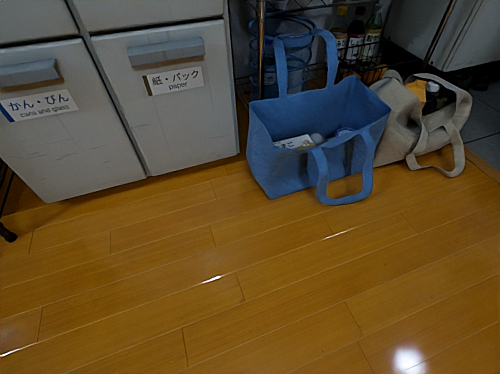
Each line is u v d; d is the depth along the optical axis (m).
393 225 0.742
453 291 0.625
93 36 0.517
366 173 0.732
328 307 0.603
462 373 0.523
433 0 0.969
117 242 0.709
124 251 0.692
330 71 0.729
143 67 0.581
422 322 0.582
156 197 0.807
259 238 0.716
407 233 0.726
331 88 0.770
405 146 0.799
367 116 0.815
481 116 1.074
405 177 0.859
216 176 0.863
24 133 0.588
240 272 0.655
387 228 0.736
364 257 0.680
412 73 1.305
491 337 0.563
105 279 0.644
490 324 0.579
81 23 0.507
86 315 0.592
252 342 0.558
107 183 0.761
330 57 0.713
